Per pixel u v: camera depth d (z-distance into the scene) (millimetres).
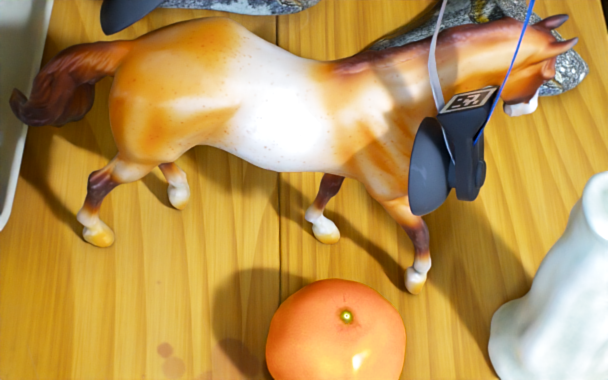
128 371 587
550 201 686
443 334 626
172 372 591
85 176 647
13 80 671
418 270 621
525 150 705
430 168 526
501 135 708
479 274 651
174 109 534
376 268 643
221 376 593
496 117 716
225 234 640
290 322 563
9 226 623
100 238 618
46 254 617
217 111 534
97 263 618
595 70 750
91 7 716
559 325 578
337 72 543
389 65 538
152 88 534
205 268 627
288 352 560
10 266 610
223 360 598
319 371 555
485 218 672
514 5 732
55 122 596
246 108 536
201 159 665
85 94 573
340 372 554
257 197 657
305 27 733
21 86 666
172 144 552
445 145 532
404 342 577
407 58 536
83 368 585
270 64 541
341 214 659
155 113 537
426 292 639
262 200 656
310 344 555
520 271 656
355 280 637
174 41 540
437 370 614
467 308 637
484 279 649
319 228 638
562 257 562
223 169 664
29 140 655
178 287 618
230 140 547
